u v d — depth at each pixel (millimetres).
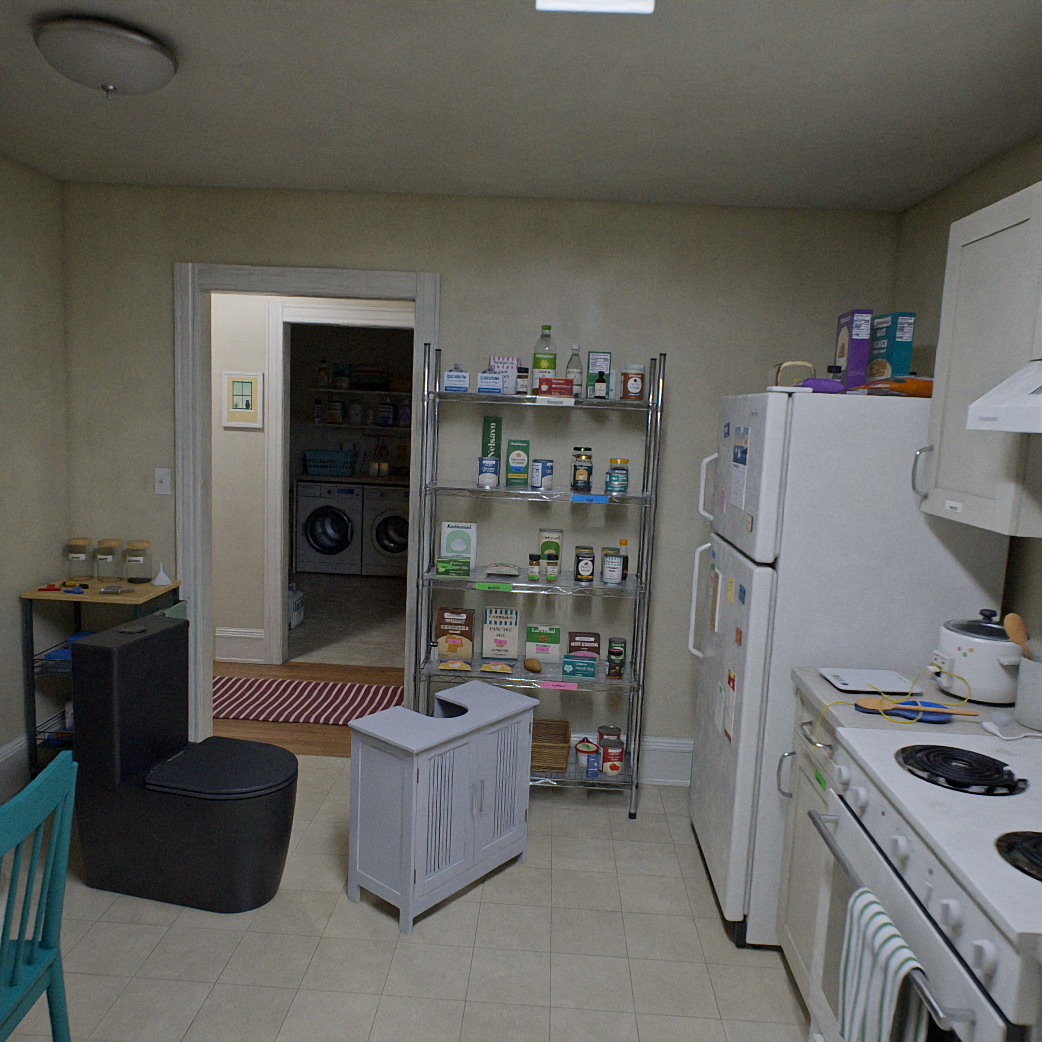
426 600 3608
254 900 2627
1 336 3138
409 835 2512
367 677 4915
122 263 3497
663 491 3524
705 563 3556
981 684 2086
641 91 2216
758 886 2508
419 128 2595
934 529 2349
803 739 2300
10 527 3247
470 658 3513
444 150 2808
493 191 3312
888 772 1677
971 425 1792
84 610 3700
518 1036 2159
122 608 3692
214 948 2448
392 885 2587
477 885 2832
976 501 1993
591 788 3335
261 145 2846
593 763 3352
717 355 3443
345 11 1838
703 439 3489
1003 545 2346
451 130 2600
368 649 5471
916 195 3092
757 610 2400
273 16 1878
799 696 2354
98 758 2574
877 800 1684
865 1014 1452
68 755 1672
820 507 2354
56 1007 1744
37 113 2619
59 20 1896
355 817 2669
